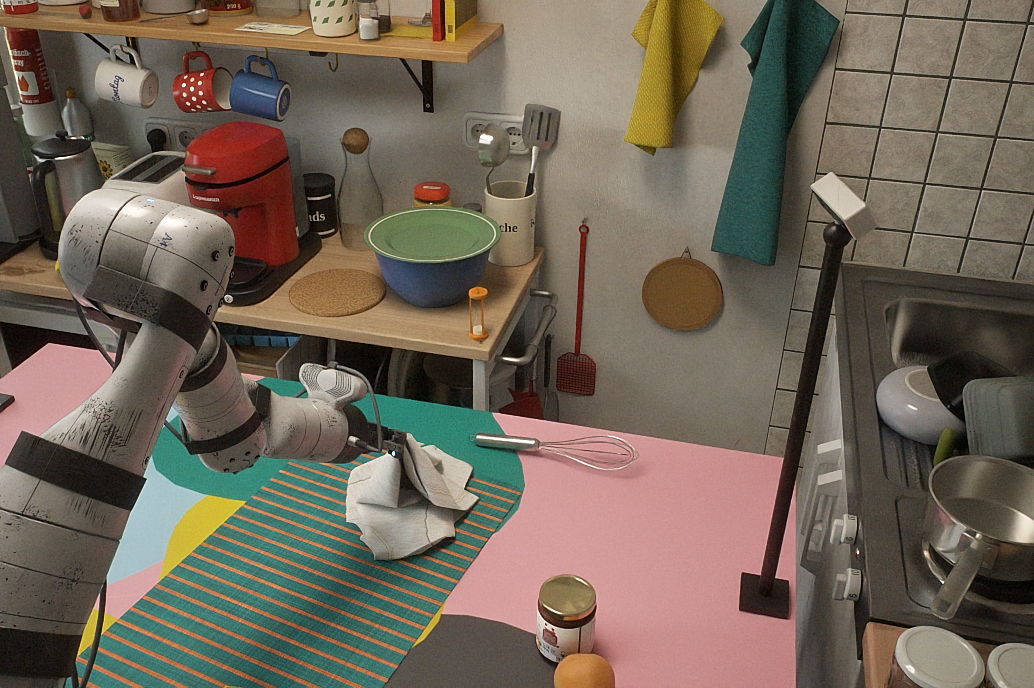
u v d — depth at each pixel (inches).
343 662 44.32
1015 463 47.92
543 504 54.15
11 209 77.94
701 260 78.74
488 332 68.70
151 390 25.77
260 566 49.61
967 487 49.29
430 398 82.51
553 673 43.97
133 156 87.90
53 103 85.01
